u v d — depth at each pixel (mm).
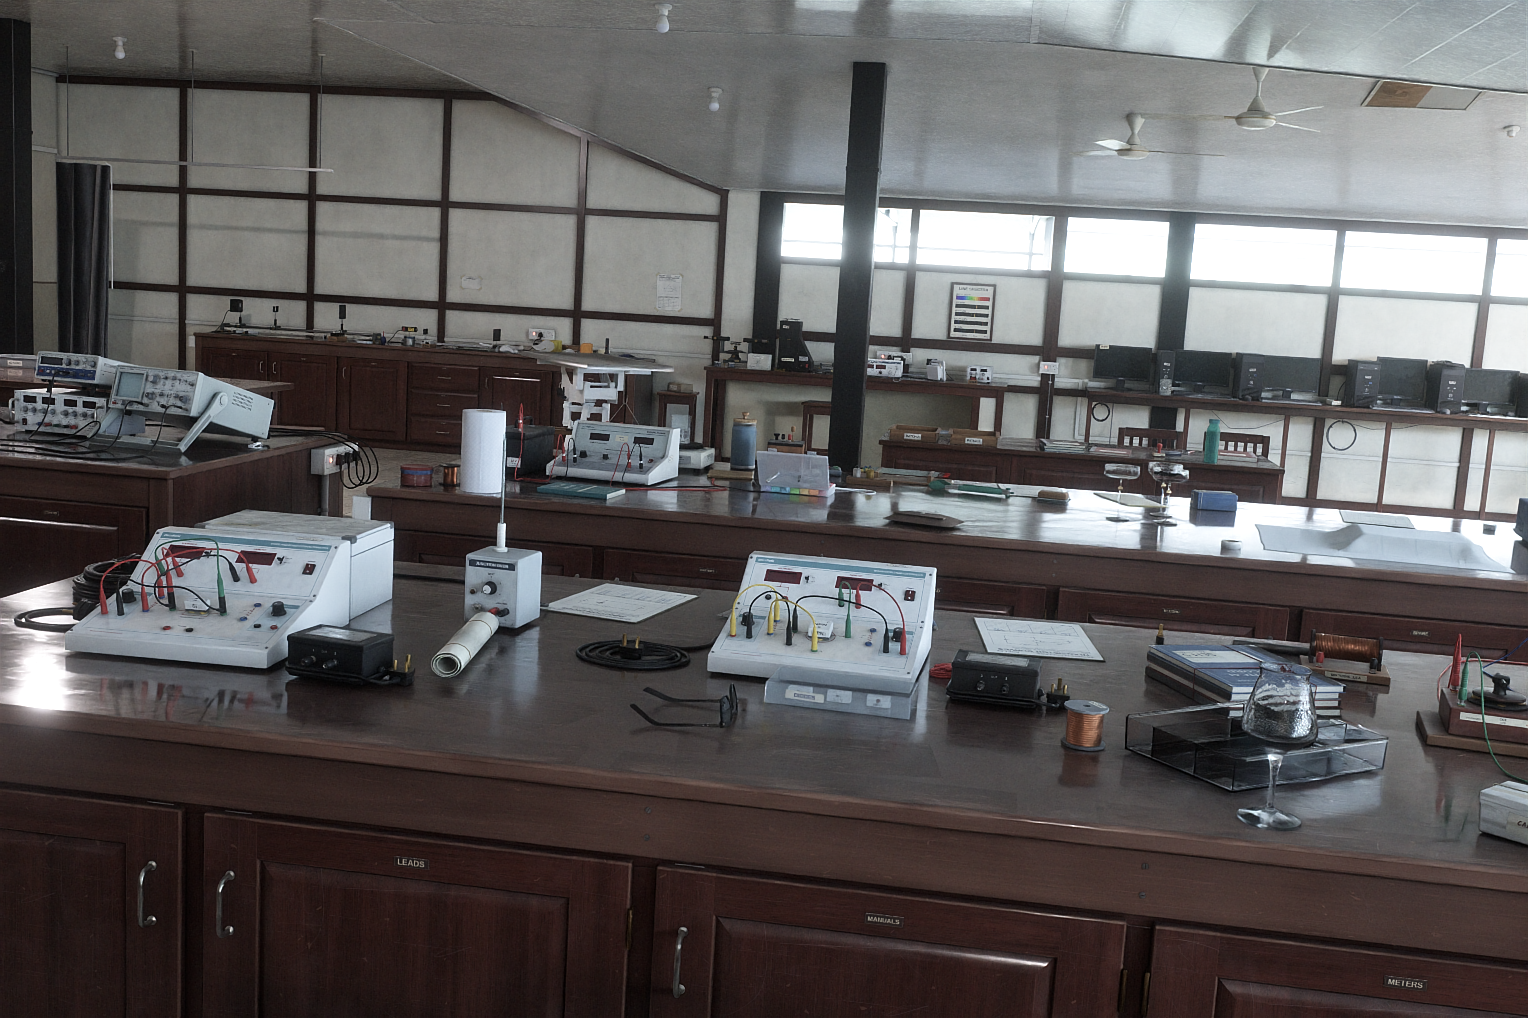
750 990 2010
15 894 2171
